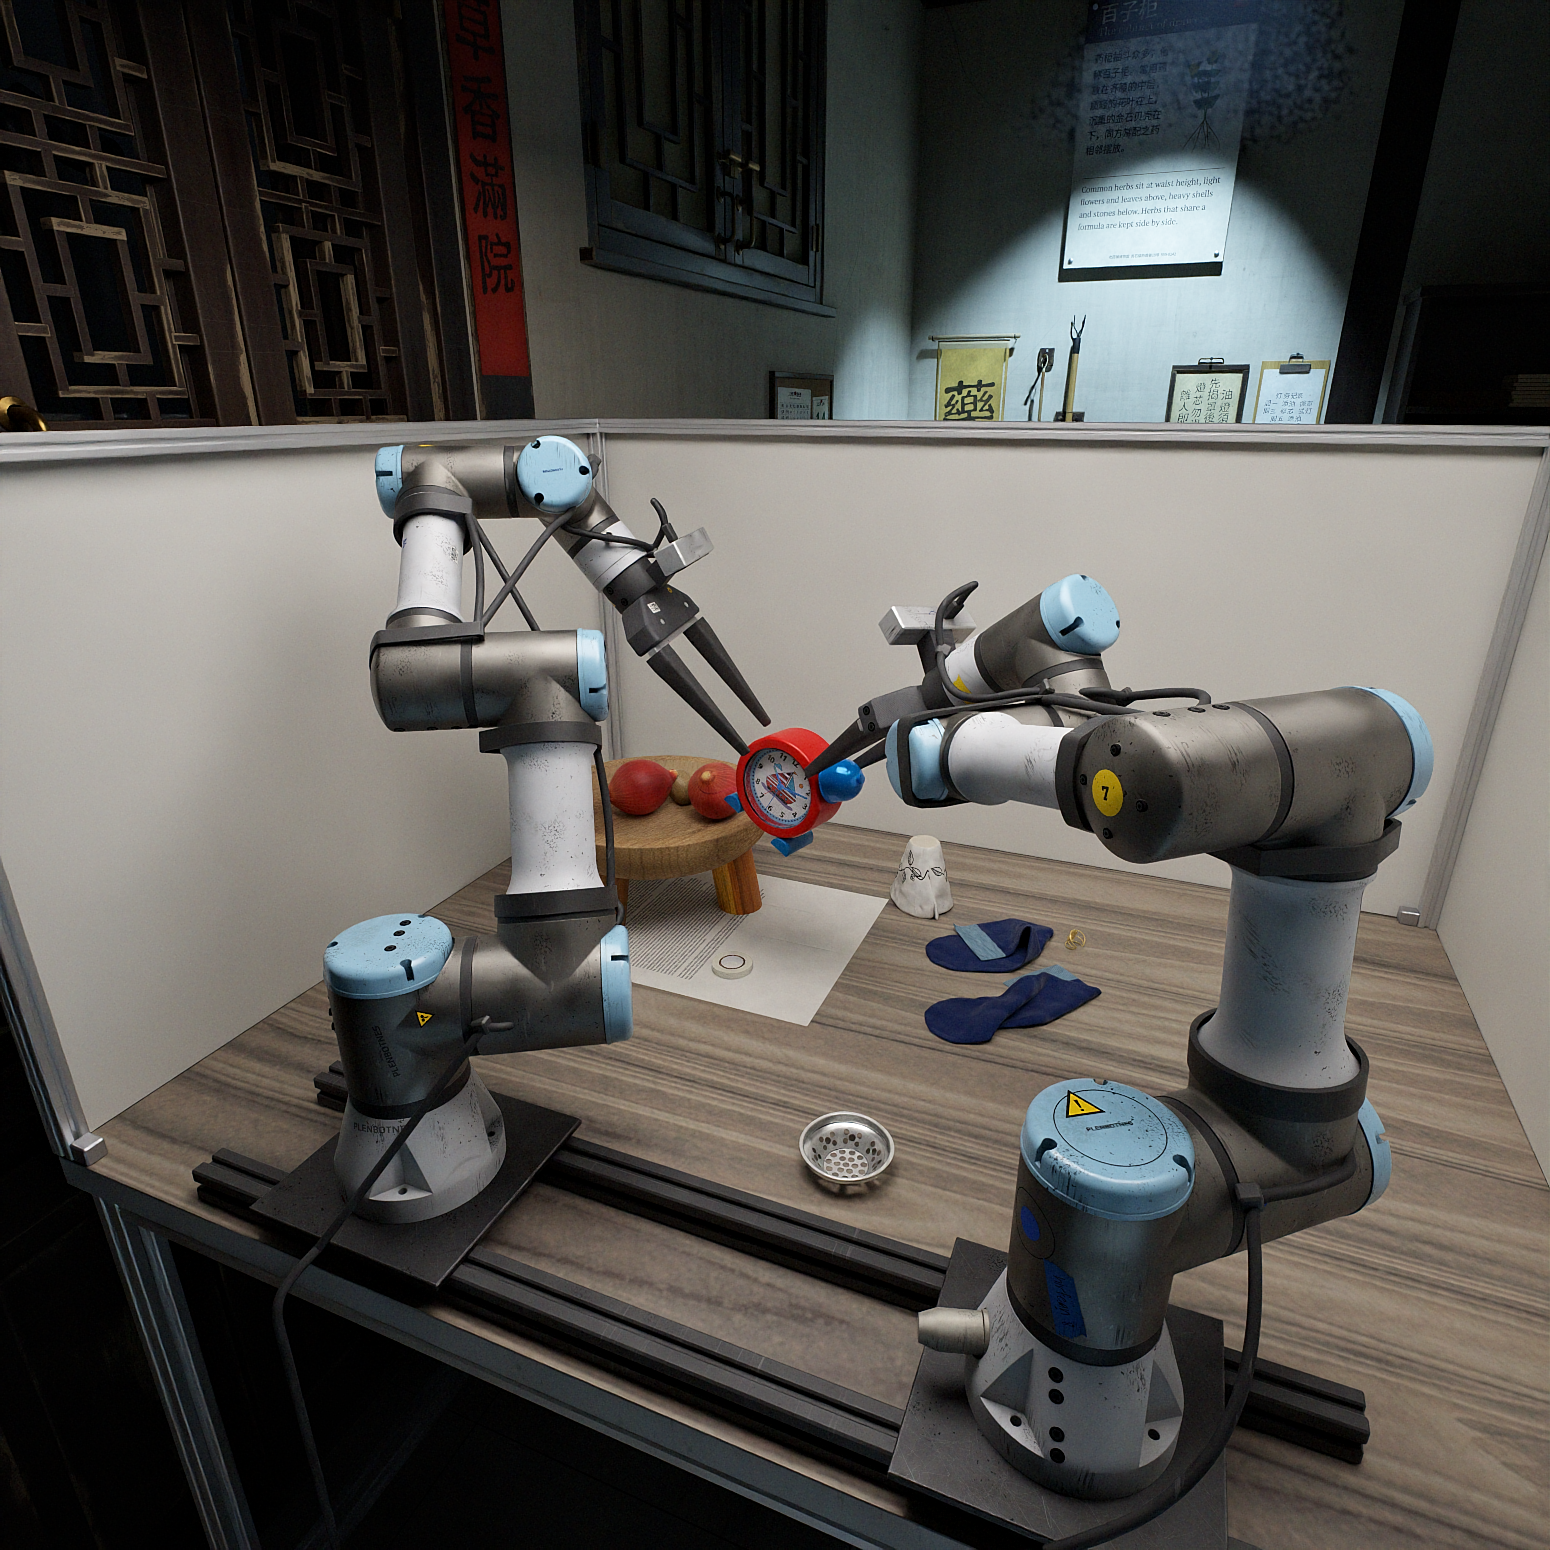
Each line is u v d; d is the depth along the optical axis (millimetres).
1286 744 465
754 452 1336
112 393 979
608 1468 1445
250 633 935
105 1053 858
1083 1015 1022
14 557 736
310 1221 718
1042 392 3387
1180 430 1115
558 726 724
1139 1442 532
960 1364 612
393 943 698
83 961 828
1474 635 1085
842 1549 1343
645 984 1074
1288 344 3113
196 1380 948
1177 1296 701
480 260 1434
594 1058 954
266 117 1091
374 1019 674
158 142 989
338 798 1066
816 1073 933
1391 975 1094
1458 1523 559
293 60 1290
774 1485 599
